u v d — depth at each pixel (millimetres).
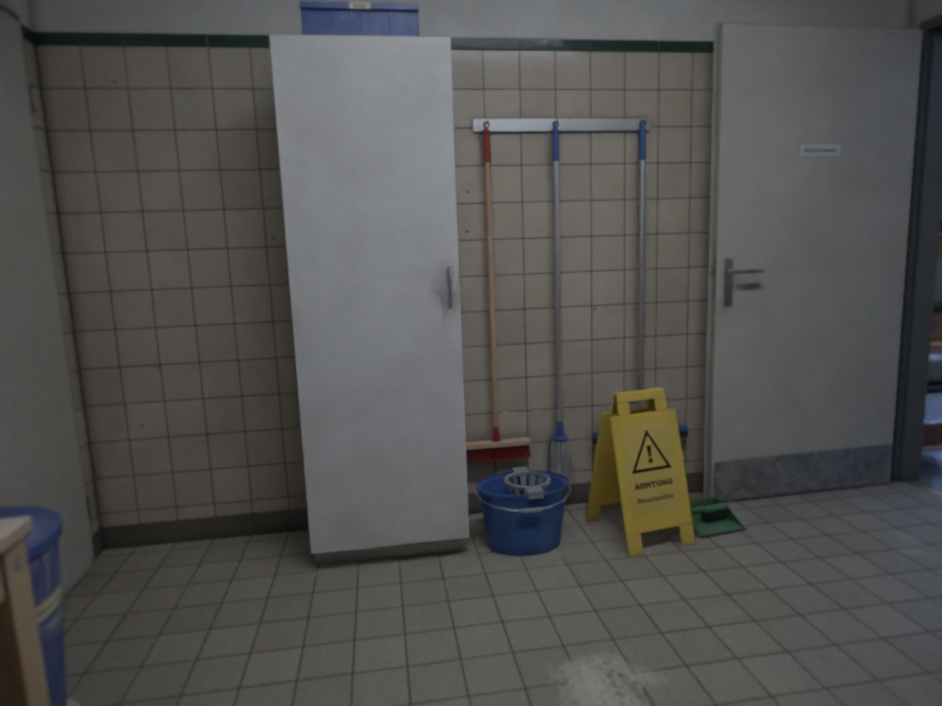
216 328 2515
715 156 2592
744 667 1723
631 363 2807
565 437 2735
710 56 2654
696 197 2738
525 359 2731
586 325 2749
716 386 2719
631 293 2758
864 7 2724
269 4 2368
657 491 2418
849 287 2770
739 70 2527
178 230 2439
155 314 2472
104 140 2352
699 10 2617
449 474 2334
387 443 2280
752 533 2514
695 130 2692
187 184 2419
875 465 2930
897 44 2640
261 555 2478
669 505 2426
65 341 2367
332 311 2180
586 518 2656
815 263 2721
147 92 2350
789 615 1953
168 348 2498
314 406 2220
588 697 1629
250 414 2586
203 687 1719
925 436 3193
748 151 2586
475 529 2642
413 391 2266
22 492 1987
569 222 2668
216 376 2543
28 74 2217
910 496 2819
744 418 2769
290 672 1768
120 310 2450
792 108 2594
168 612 2096
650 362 2821
